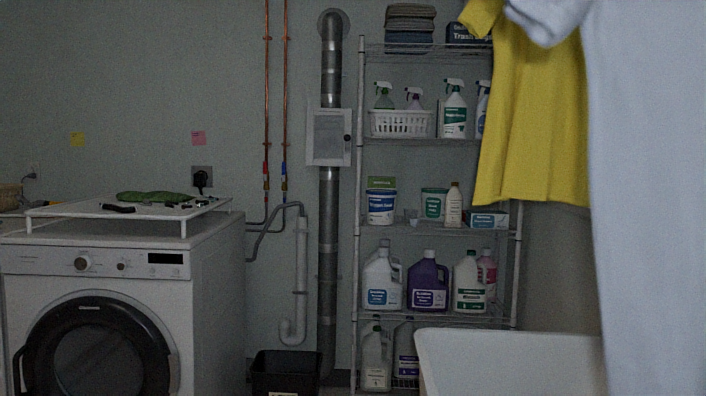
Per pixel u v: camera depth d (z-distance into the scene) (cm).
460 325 247.5
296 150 245.2
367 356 222.6
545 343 122.5
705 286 42.4
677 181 43.0
